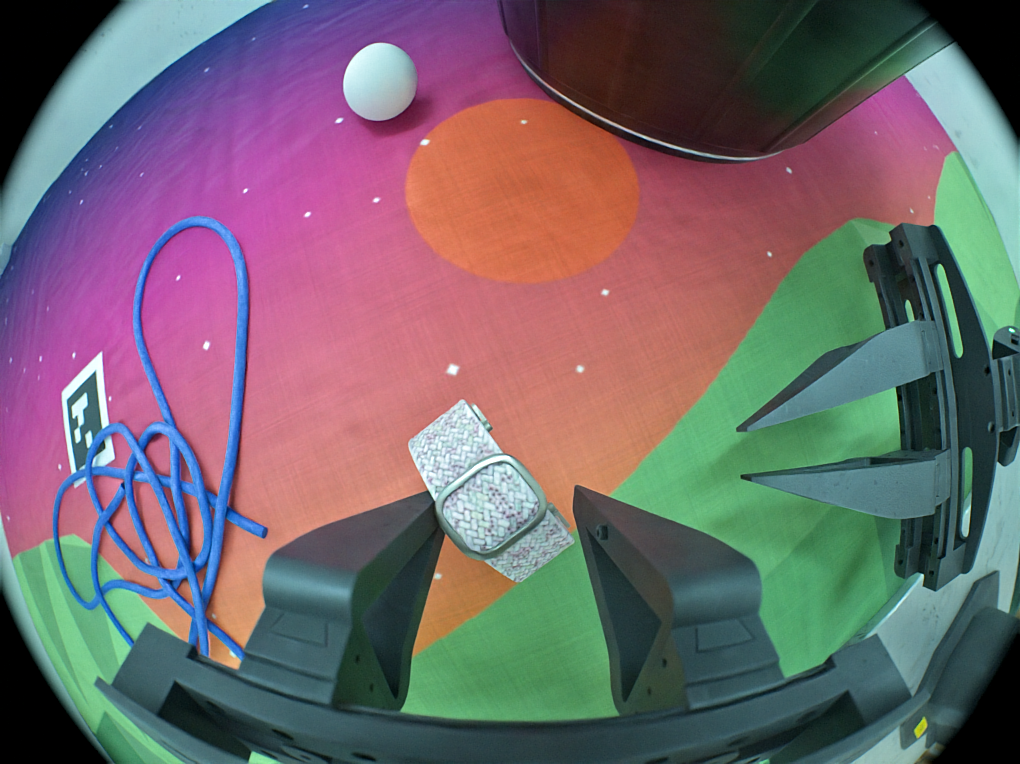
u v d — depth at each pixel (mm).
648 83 153
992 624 125
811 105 130
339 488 187
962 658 136
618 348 200
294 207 205
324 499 186
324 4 235
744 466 195
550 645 181
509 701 176
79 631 153
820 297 210
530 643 181
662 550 80
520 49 188
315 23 230
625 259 206
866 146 235
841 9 60
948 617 171
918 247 103
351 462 189
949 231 233
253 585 178
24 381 179
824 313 209
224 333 194
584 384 198
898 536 193
